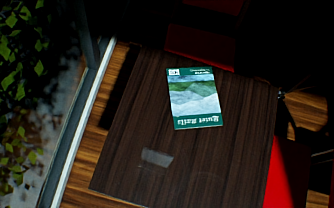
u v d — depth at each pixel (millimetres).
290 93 2163
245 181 1091
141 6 2304
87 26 1424
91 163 1753
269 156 1146
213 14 2373
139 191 1024
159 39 2193
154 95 1186
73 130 1680
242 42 2295
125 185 1026
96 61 1785
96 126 1853
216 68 1280
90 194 1676
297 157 1436
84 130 1831
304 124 2070
